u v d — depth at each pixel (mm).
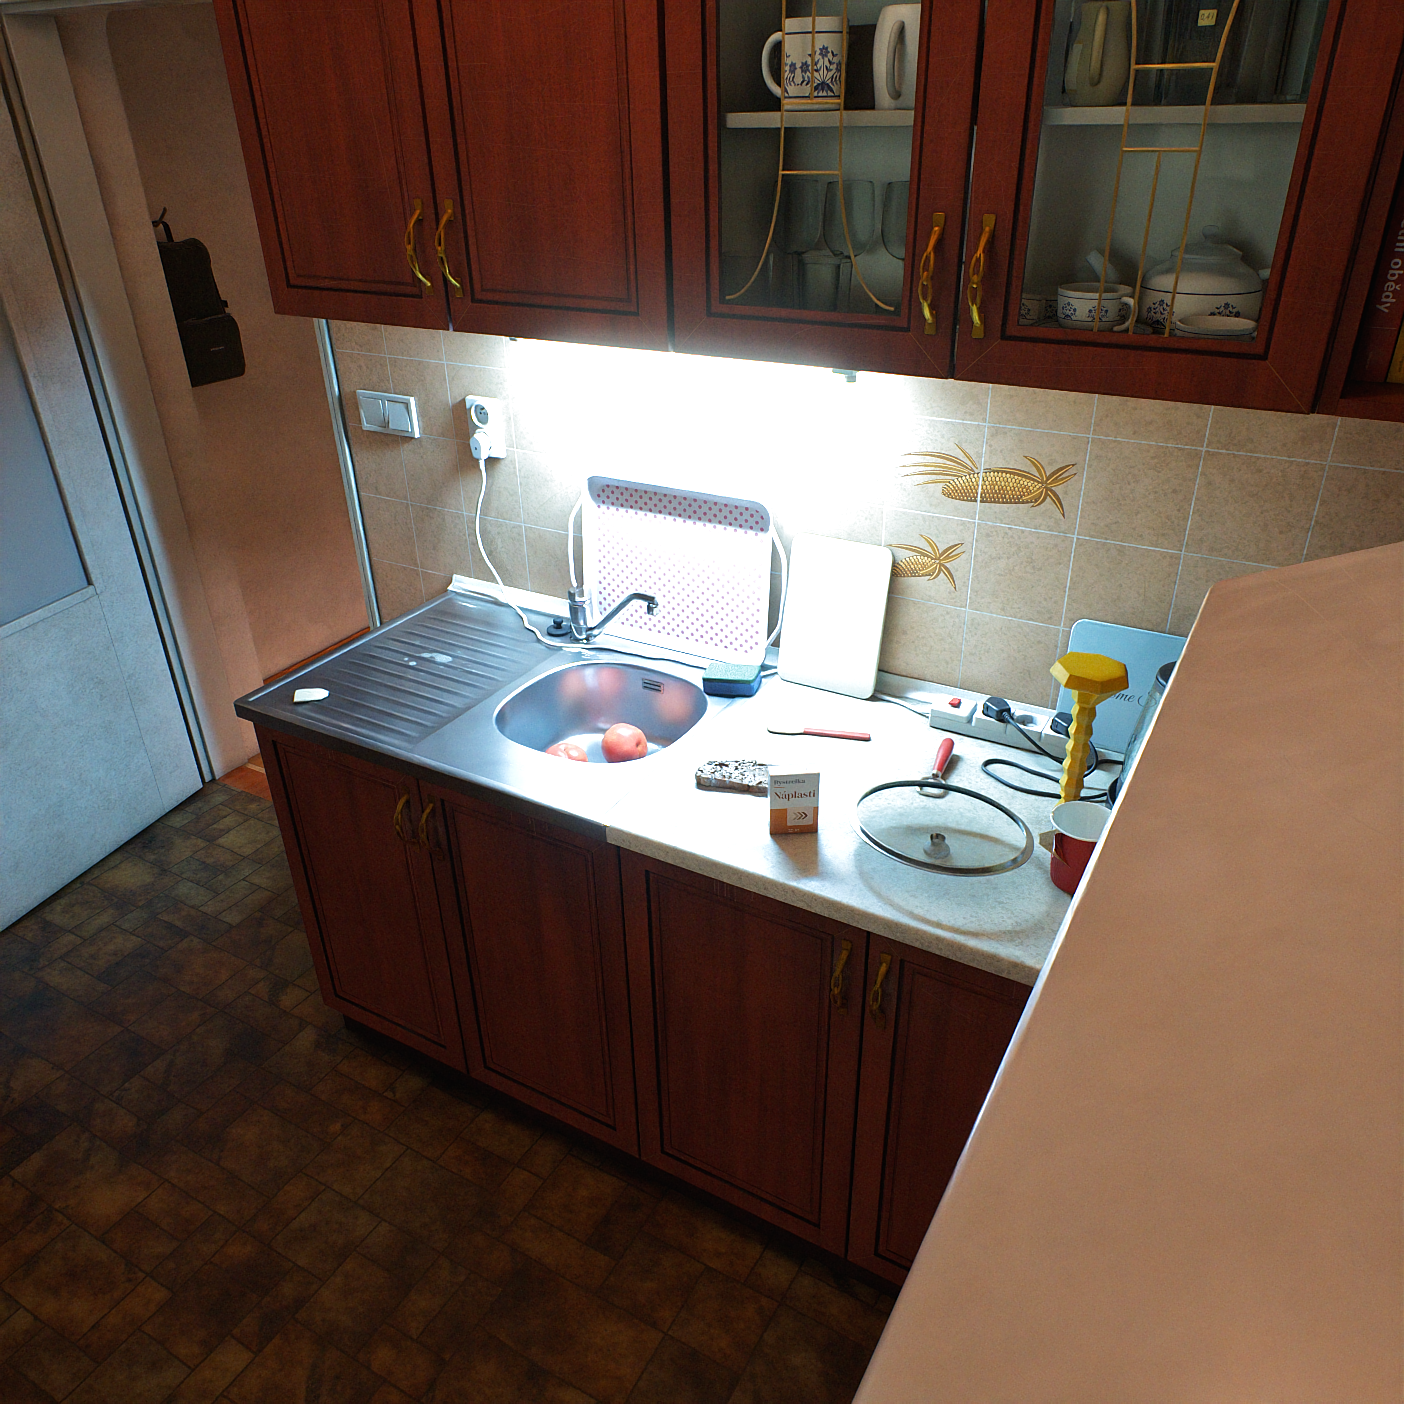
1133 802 207
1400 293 1176
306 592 3825
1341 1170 117
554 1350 1771
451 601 2320
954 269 1279
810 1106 1674
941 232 1263
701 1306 1831
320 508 3794
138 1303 1854
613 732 1967
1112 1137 133
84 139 2556
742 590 1987
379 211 1669
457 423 2181
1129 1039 148
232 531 3506
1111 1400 104
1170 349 1207
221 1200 2026
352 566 3982
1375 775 184
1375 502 1440
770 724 1820
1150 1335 108
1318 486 1465
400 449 2291
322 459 3753
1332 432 1430
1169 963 160
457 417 2174
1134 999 155
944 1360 115
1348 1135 121
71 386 2646
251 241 3329
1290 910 160
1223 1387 101
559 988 1871
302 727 1861
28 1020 2439
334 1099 2228
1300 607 262
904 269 1315
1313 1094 128
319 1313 1833
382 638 2167
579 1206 2001
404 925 2033
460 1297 1853
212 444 3372
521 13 1417
